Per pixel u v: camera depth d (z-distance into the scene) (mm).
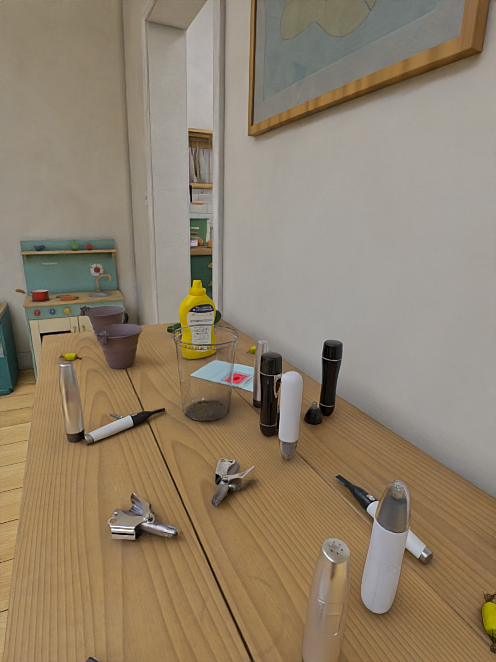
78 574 354
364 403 701
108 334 864
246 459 537
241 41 975
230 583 351
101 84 2432
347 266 703
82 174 2535
